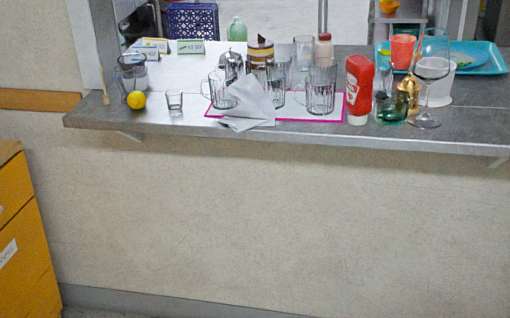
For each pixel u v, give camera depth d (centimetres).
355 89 141.0
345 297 192.6
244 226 188.6
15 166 179.4
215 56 194.6
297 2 568.8
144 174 188.1
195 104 162.3
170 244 200.0
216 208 187.8
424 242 175.1
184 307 211.6
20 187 182.6
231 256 196.1
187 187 186.6
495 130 140.1
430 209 169.3
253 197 182.3
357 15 521.2
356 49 192.7
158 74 183.3
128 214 198.0
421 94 152.9
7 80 182.9
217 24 431.4
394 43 170.3
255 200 182.6
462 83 164.3
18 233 183.5
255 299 202.8
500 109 149.3
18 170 181.0
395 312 190.5
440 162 161.5
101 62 171.7
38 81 180.4
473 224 168.3
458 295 181.3
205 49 201.1
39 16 169.4
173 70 185.6
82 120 158.5
